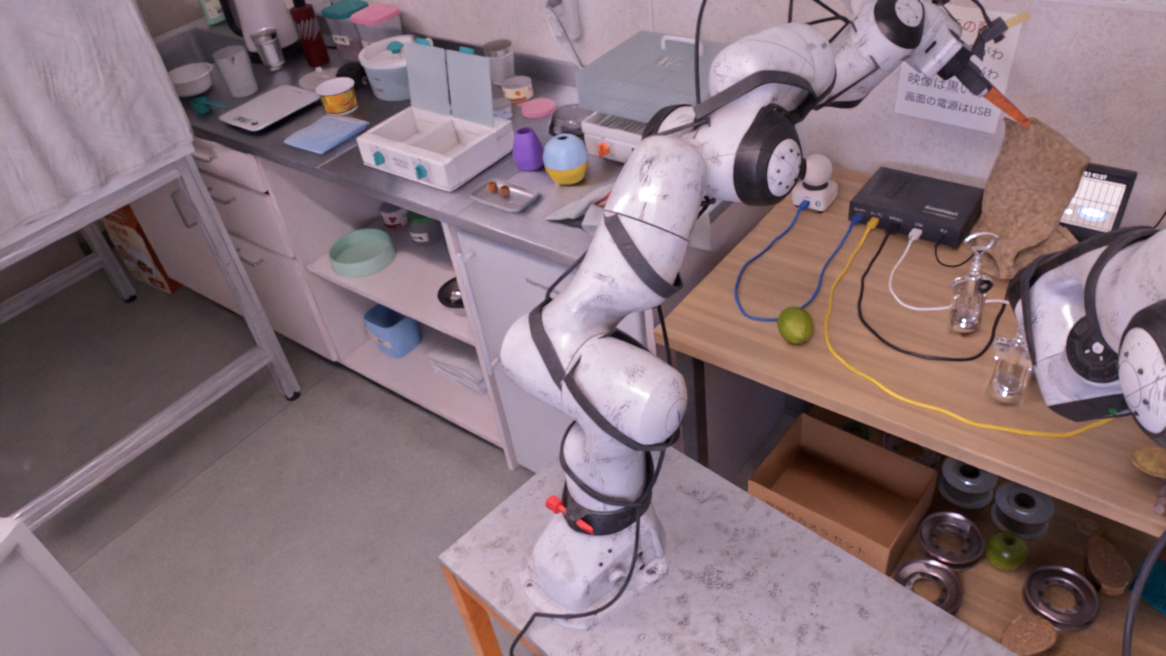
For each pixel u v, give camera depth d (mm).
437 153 1765
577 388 959
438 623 1962
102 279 3301
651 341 1592
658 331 1442
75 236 3356
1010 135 1396
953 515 1807
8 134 1751
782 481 1959
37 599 1382
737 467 2179
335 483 2335
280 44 2475
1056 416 1199
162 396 2710
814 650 1075
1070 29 1380
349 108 2143
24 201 1822
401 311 2177
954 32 1265
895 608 1106
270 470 2402
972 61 1363
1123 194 1336
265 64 2417
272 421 2559
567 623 1136
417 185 1812
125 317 3080
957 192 1577
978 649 1051
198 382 2744
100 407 2703
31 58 1746
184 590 2116
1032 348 913
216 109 2265
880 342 1358
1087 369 813
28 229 1856
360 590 2056
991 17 1442
